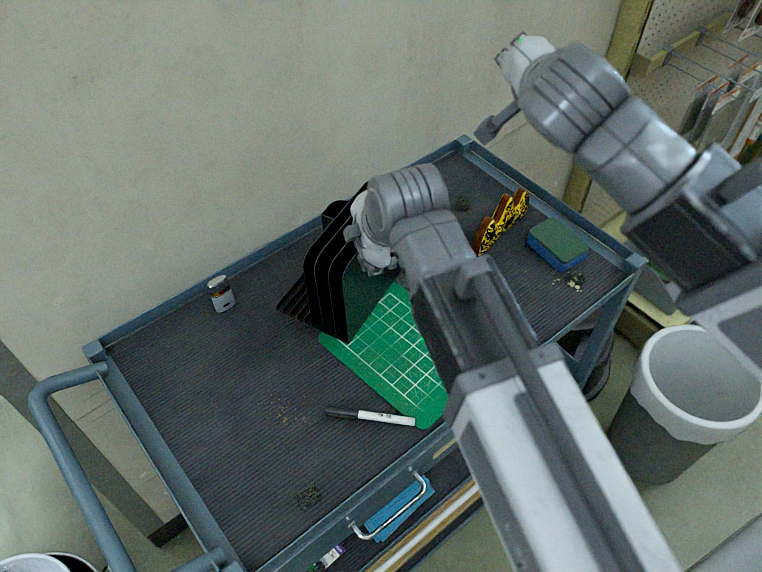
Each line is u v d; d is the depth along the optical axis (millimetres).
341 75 1032
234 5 831
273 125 1004
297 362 985
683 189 444
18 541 1673
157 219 971
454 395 484
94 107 794
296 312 1040
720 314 481
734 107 1612
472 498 1578
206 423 921
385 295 1063
